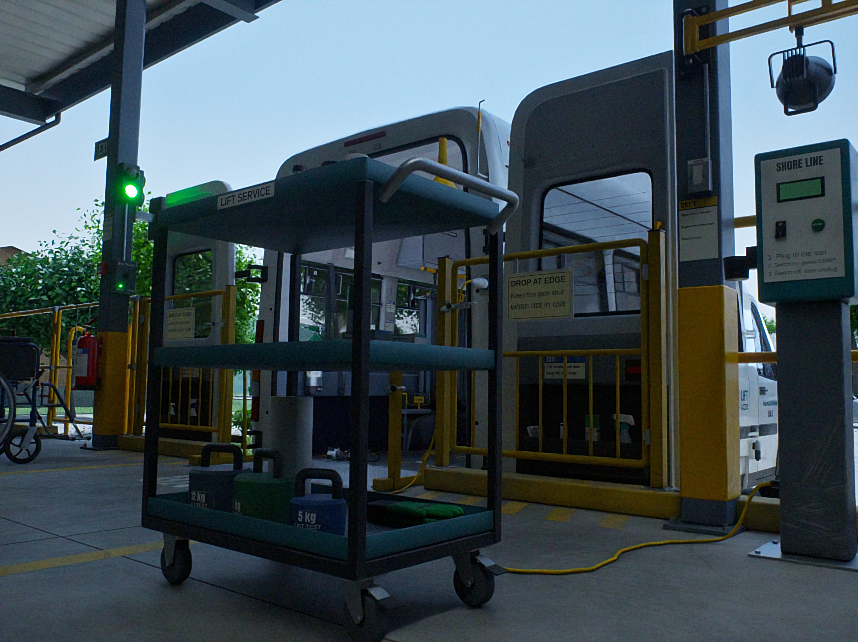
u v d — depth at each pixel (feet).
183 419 16.452
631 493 9.231
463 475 10.904
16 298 74.438
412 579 5.987
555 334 10.838
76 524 8.047
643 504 9.121
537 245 11.335
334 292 17.534
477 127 12.357
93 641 4.400
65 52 27.138
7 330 13.982
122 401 17.552
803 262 6.944
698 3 8.766
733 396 8.457
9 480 11.517
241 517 4.984
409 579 5.986
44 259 74.576
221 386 15.257
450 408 11.395
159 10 23.646
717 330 8.340
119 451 16.816
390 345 4.596
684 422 8.502
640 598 5.517
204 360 5.395
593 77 10.836
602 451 9.987
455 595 5.539
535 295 10.547
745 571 6.382
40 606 5.065
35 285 69.709
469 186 4.865
